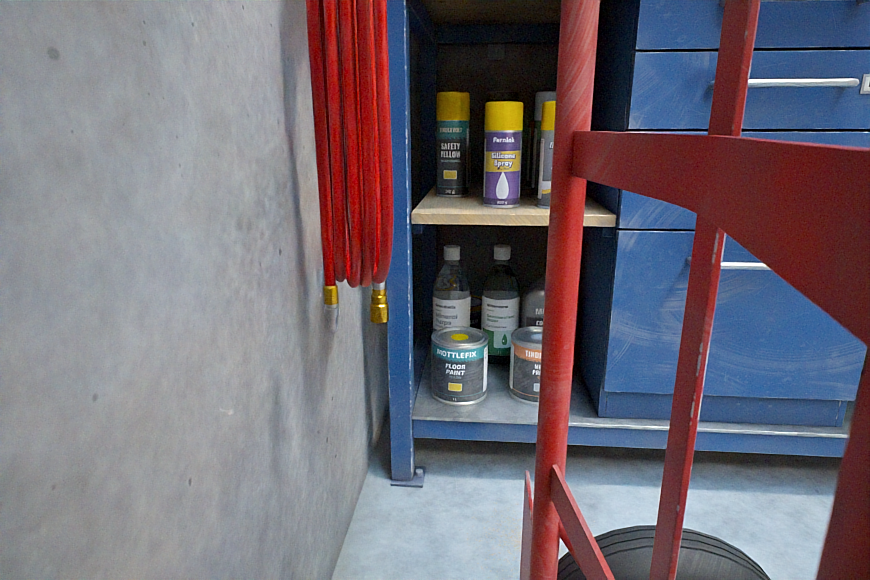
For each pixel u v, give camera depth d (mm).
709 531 920
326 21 539
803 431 951
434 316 1199
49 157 272
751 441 963
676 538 263
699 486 1034
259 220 529
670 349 932
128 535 341
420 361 1249
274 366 576
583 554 384
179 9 384
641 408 986
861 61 789
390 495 1010
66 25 281
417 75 1396
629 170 296
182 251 395
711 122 230
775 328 906
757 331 910
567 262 407
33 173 263
